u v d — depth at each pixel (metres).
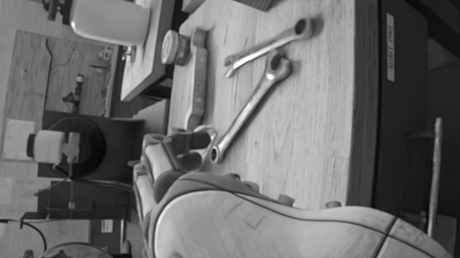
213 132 0.467
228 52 0.448
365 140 0.236
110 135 1.063
